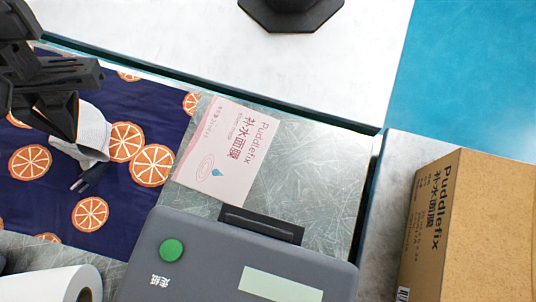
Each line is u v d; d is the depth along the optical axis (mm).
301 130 561
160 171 537
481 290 466
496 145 1354
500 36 1492
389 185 669
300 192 531
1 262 483
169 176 536
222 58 607
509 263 477
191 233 336
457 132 1368
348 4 643
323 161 546
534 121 1383
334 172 541
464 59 1462
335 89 593
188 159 520
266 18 621
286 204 525
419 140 697
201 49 612
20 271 495
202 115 566
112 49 609
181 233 336
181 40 616
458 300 462
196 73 598
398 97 1409
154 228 337
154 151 546
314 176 539
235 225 357
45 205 520
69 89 408
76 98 449
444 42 1484
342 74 601
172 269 326
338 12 637
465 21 1514
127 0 638
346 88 593
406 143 695
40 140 549
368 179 766
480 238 485
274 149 551
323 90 592
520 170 514
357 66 606
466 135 1364
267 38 620
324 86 594
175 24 626
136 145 549
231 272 326
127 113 564
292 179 537
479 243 483
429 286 498
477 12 1526
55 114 415
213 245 333
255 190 531
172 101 572
